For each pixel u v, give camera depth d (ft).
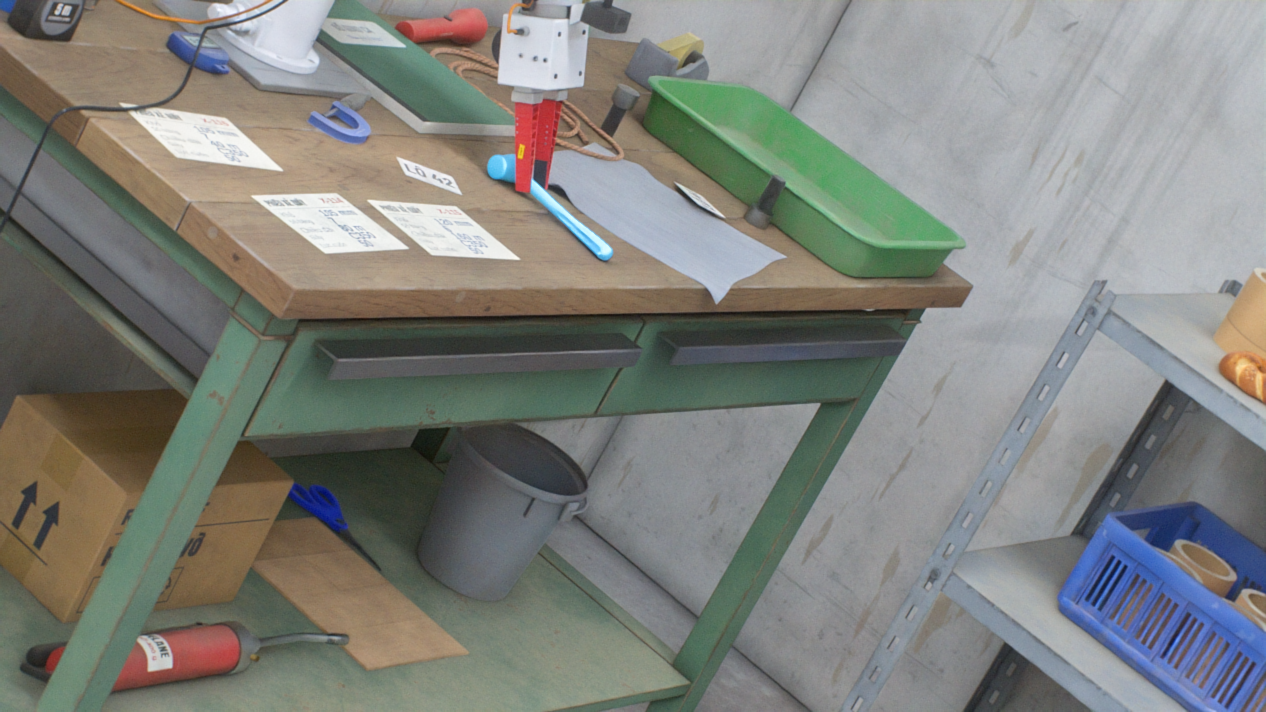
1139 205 15.319
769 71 15.966
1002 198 15.709
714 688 16.034
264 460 12.764
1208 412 15.146
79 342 13.041
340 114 11.653
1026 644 13.742
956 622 15.881
